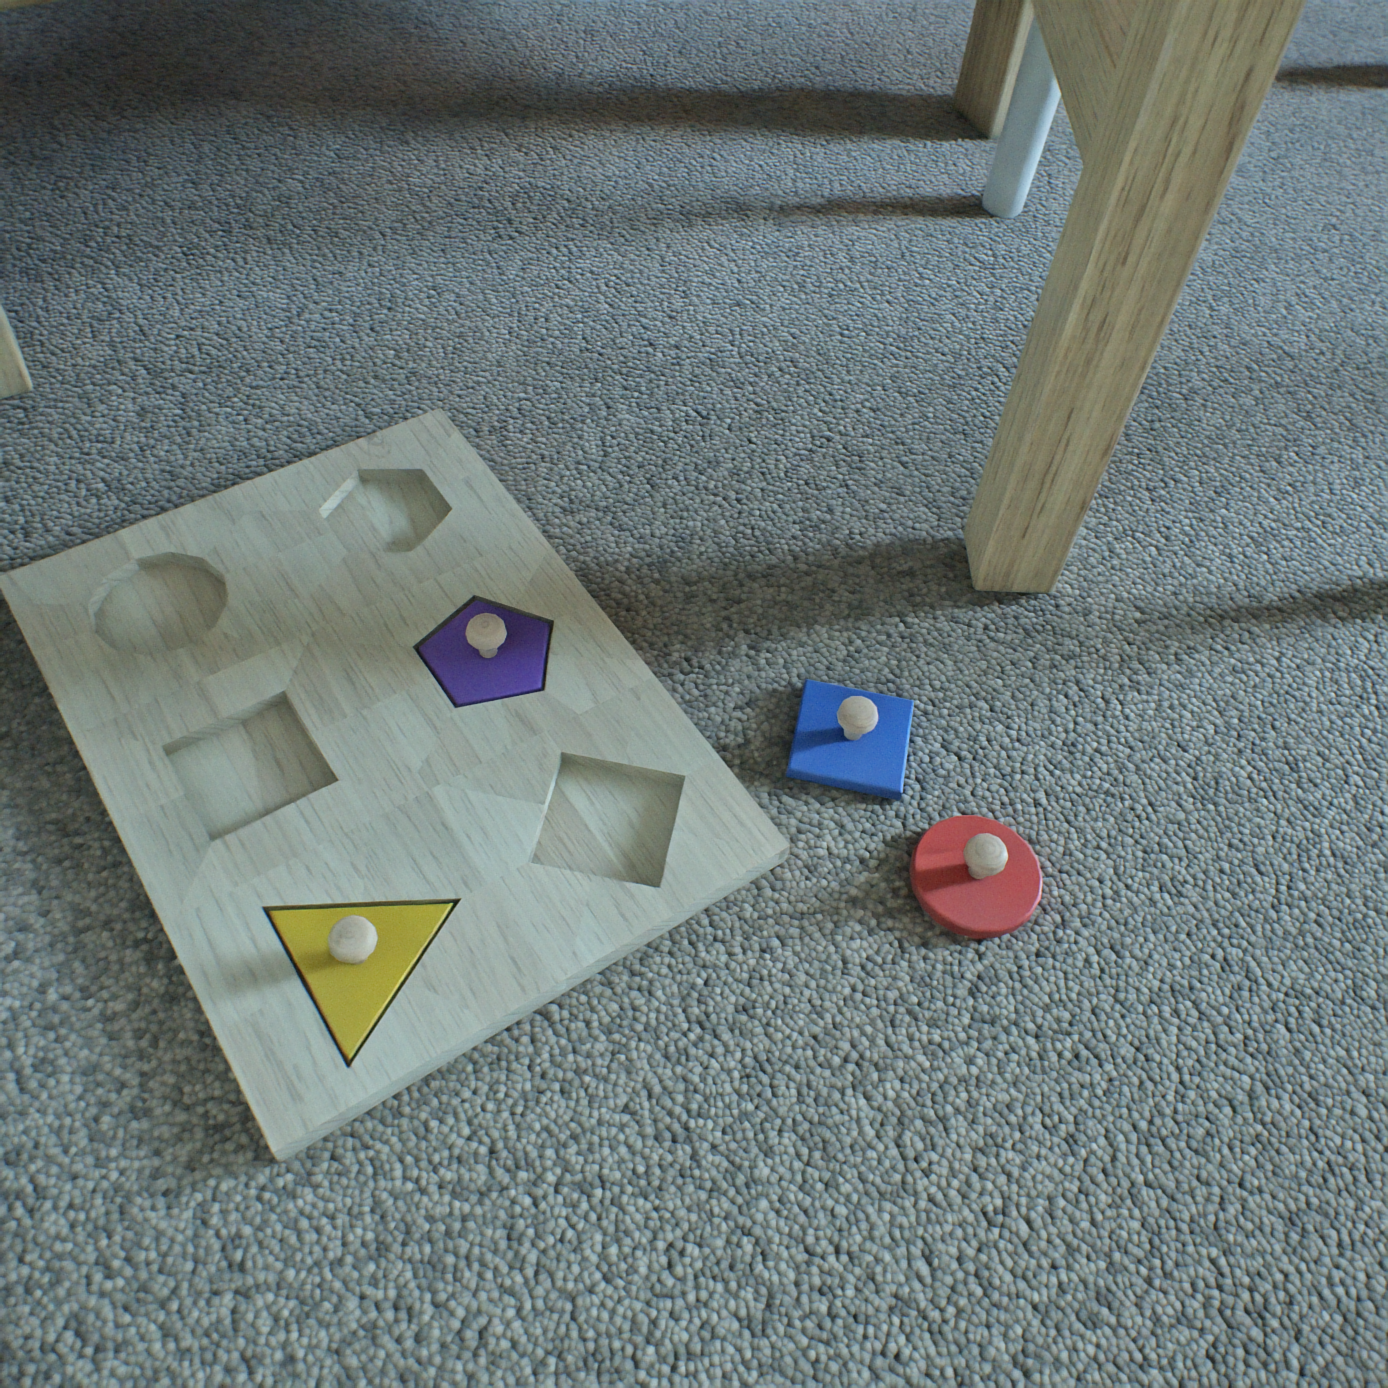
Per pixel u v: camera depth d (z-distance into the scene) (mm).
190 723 541
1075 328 502
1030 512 583
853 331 744
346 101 850
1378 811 570
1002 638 615
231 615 576
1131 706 596
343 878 503
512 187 805
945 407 710
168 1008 481
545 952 490
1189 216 462
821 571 632
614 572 623
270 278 737
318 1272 431
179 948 482
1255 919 534
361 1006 473
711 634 604
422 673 564
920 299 766
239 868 503
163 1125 456
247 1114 460
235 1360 414
